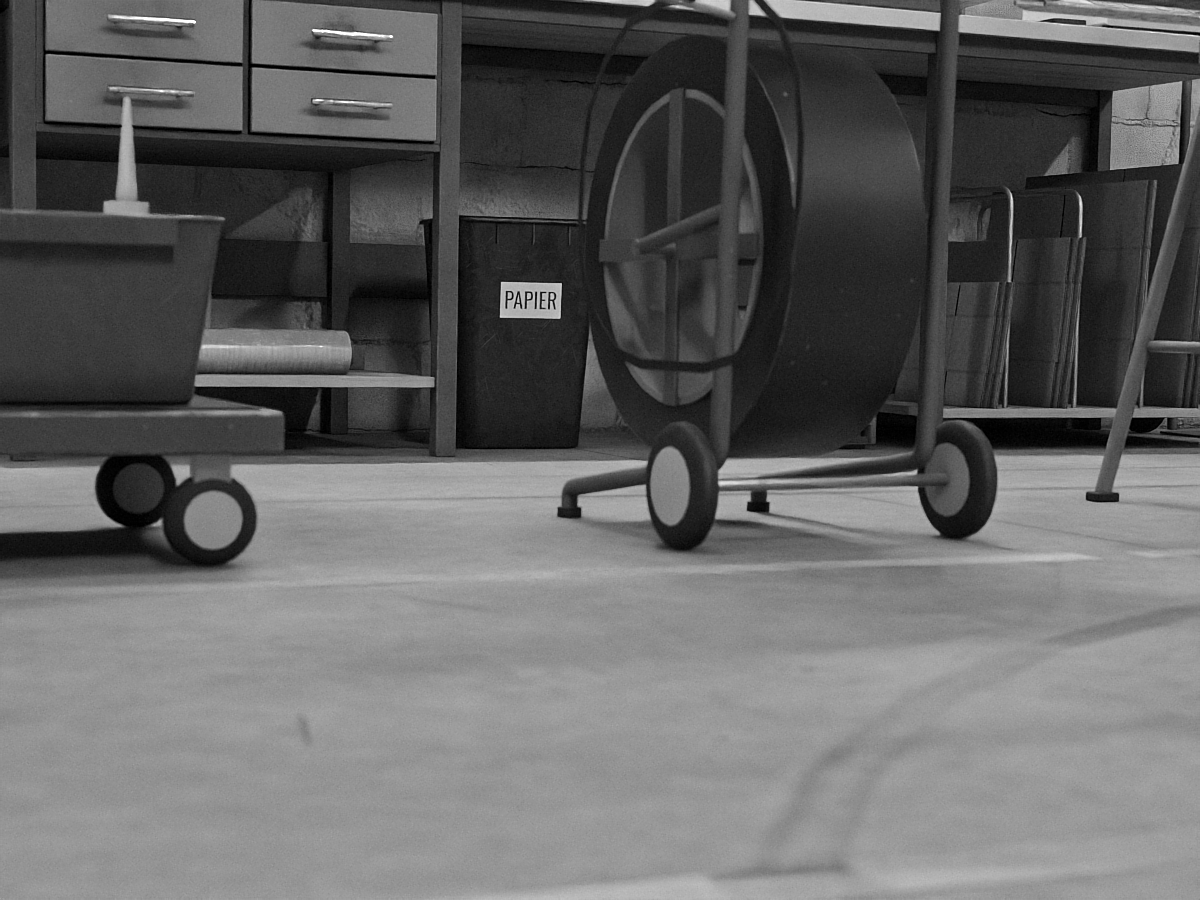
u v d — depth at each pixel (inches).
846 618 75.98
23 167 142.41
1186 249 185.23
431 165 185.26
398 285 183.70
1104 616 77.78
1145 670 65.83
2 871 40.06
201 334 88.75
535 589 82.31
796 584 85.39
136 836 42.89
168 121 145.39
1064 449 179.67
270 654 65.69
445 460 152.28
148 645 66.98
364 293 182.52
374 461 149.92
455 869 40.82
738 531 105.98
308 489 125.73
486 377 164.59
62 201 172.79
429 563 90.11
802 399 100.15
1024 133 209.77
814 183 96.66
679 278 104.68
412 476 137.05
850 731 55.21
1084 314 187.15
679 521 96.14
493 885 39.73
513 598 79.60
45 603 75.91
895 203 98.61
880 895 39.48
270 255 178.97
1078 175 200.64
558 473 141.99
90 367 86.84
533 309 165.25
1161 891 40.21
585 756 51.46
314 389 182.42
